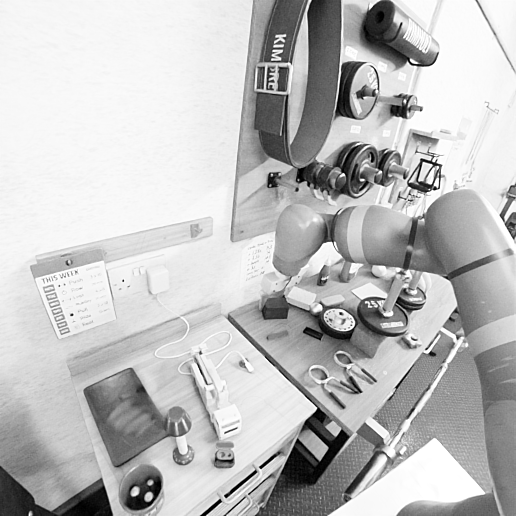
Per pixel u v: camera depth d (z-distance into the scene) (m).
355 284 1.147
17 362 0.550
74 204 0.499
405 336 0.879
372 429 0.835
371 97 0.792
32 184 0.435
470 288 0.389
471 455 1.350
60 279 0.513
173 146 0.582
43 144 0.420
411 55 0.844
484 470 1.291
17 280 0.484
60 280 0.514
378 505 0.524
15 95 0.370
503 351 0.337
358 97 0.753
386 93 0.967
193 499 0.439
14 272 0.474
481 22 1.258
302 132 0.729
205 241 0.768
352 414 0.646
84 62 0.405
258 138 0.698
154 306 0.751
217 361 0.717
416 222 0.559
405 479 0.572
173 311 0.808
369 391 0.709
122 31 0.417
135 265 0.645
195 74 0.534
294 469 1.232
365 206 0.607
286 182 0.770
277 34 0.530
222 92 0.592
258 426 0.578
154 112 0.520
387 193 1.402
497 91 1.997
